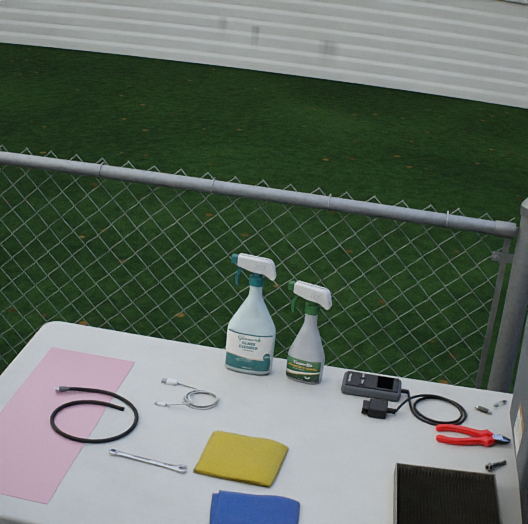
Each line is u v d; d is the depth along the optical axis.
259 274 2.159
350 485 1.863
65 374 2.149
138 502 1.754
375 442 2.013
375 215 2.534
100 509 1.722
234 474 1.848
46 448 1.879
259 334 2.190
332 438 2.014
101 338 2.324
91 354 2.245
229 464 1.876
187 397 2.110
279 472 1.885
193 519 1.724
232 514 1.731
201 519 1.726
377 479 1.889
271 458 1.904
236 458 1.896
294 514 1.749
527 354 1.823
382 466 1.932
